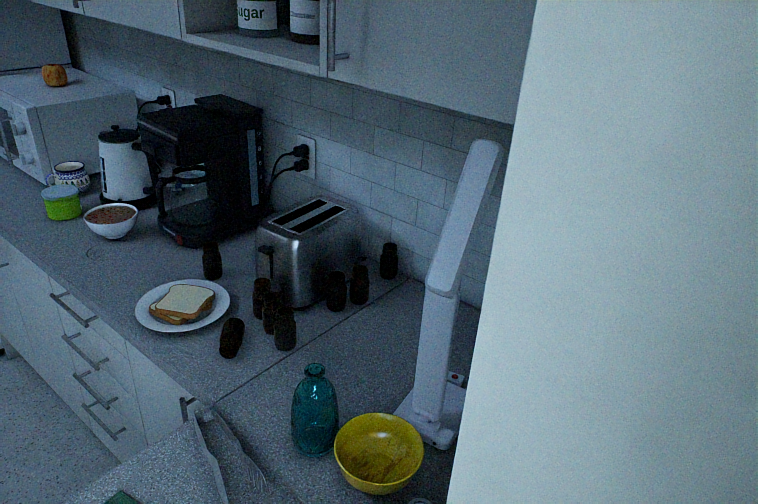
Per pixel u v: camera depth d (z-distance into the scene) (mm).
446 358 912
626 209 147
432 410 978
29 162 1782
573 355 174
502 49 749
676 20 125
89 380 1706
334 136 1470
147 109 2043
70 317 1599
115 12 1341
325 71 970
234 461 934
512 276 178
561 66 145
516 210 169
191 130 1379
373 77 906
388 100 1312
